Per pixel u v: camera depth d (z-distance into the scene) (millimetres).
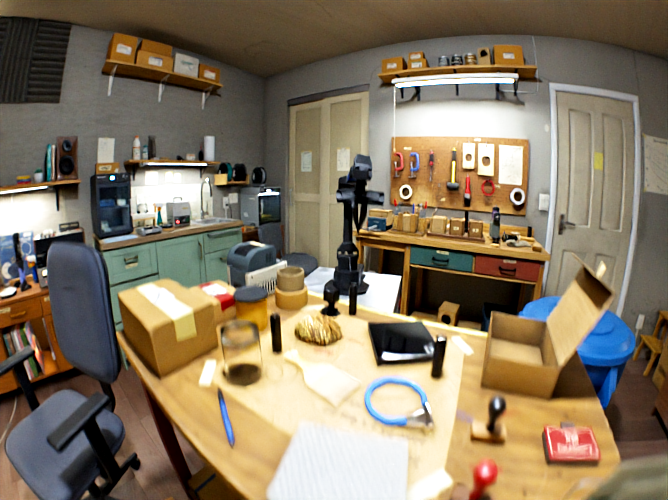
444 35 1957
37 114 1020
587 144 1500
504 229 1759
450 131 2102
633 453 600
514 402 373
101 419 583
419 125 2236
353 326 683
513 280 1459
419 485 258
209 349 522
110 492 607
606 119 1369
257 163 3207
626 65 1153
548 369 353
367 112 2496
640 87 1113
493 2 1360
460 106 2026
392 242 1882
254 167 3170
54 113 1150
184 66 1954
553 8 1174
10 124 825
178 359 448
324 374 482
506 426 326
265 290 671
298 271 829
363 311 770
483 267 1549
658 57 920
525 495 204
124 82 1642
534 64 1631
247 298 618
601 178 1463
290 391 439
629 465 85
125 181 1544
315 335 591
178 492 765
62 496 267
